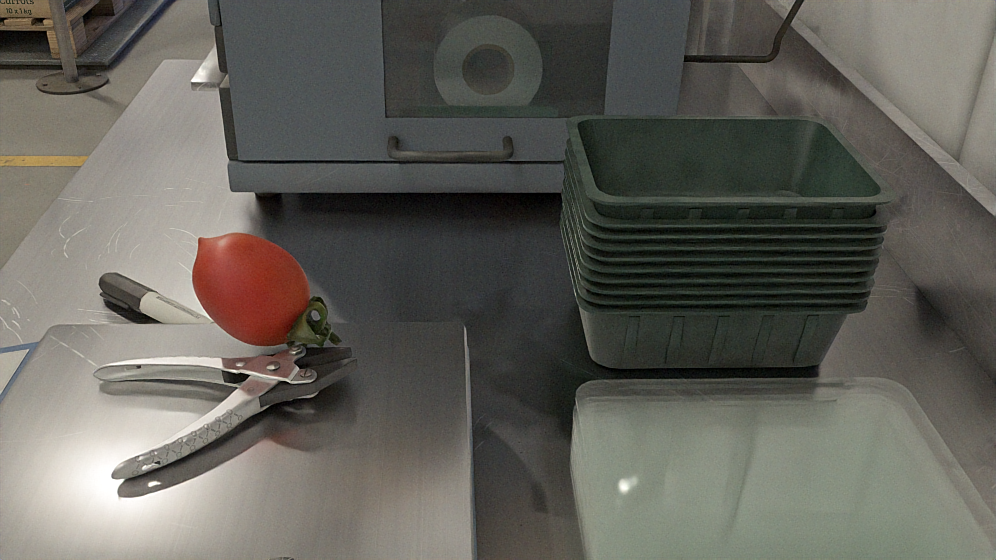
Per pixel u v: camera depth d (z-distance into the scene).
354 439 0.503
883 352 0.702
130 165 0.952
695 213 0.605
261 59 0.813
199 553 0.434
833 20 1.068
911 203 0.790
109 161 0.959
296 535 0.445
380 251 0.815
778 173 0.732
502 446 0.605
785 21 1.059
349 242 0.827
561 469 0.588
